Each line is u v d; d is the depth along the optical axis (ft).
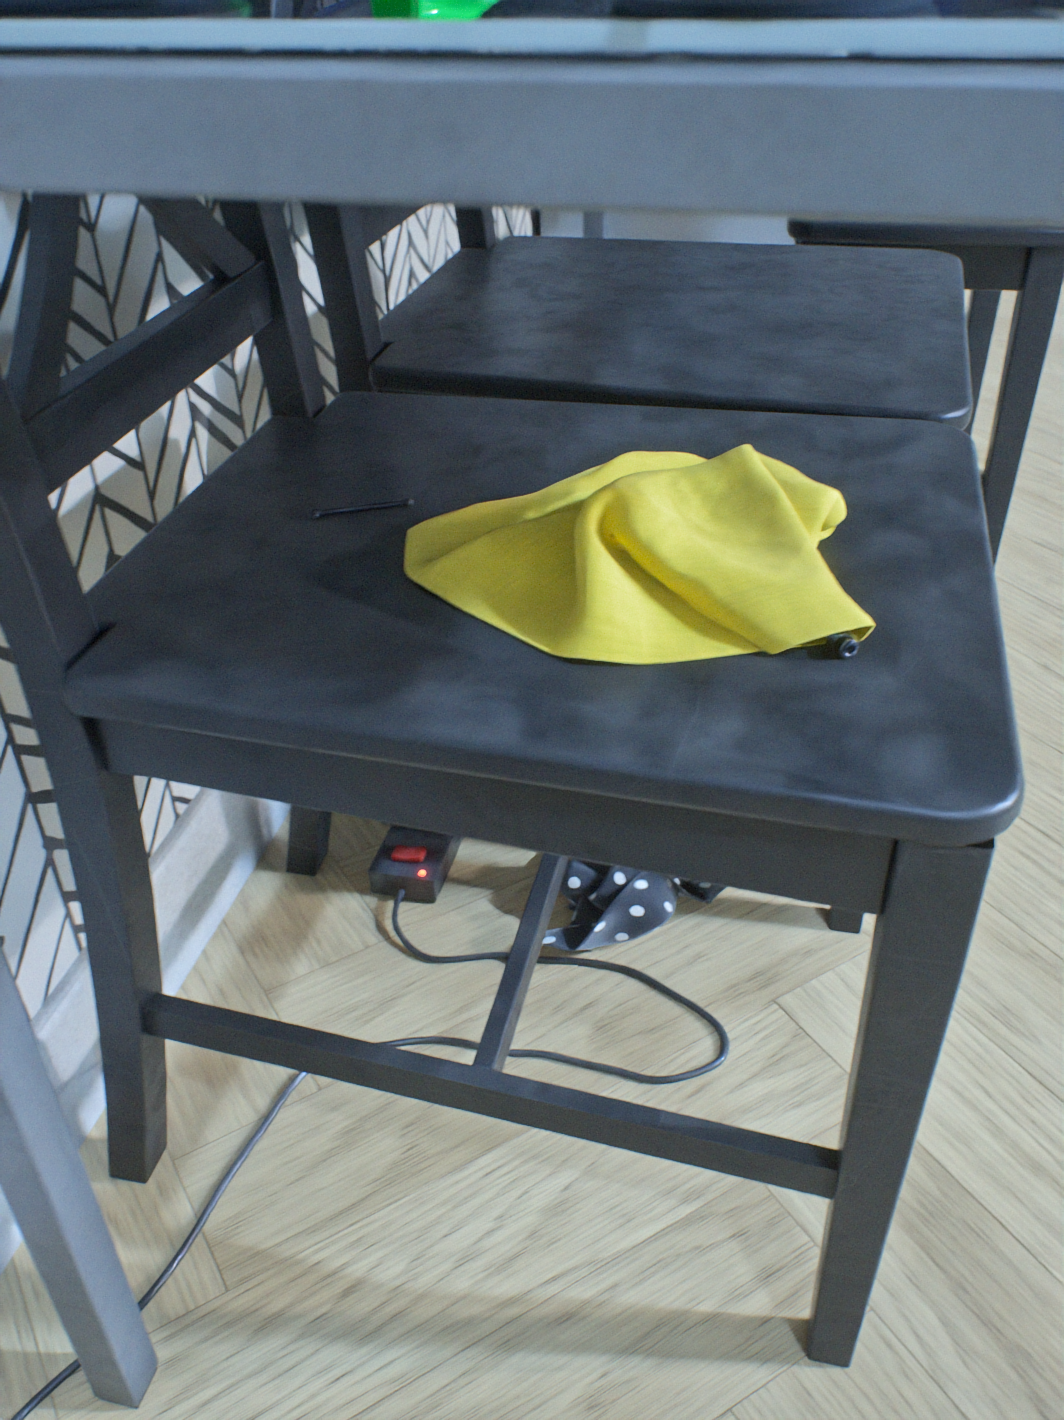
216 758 2.053
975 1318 2.568
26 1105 1.936
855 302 3.418
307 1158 2.921
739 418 2.752
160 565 2.247
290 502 2.452
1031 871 3.668
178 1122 3.012
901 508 2.365
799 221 4.185
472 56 0.957
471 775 1.903
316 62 0.950
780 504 2.164
